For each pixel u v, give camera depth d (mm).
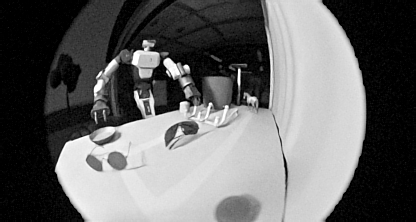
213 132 407
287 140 225
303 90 153
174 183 160
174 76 583
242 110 817
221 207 98
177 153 263
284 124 310
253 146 293
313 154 76
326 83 60
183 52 3308
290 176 130
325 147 50
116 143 254
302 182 72
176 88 4564
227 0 730
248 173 184
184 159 240
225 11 1015
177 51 3113
